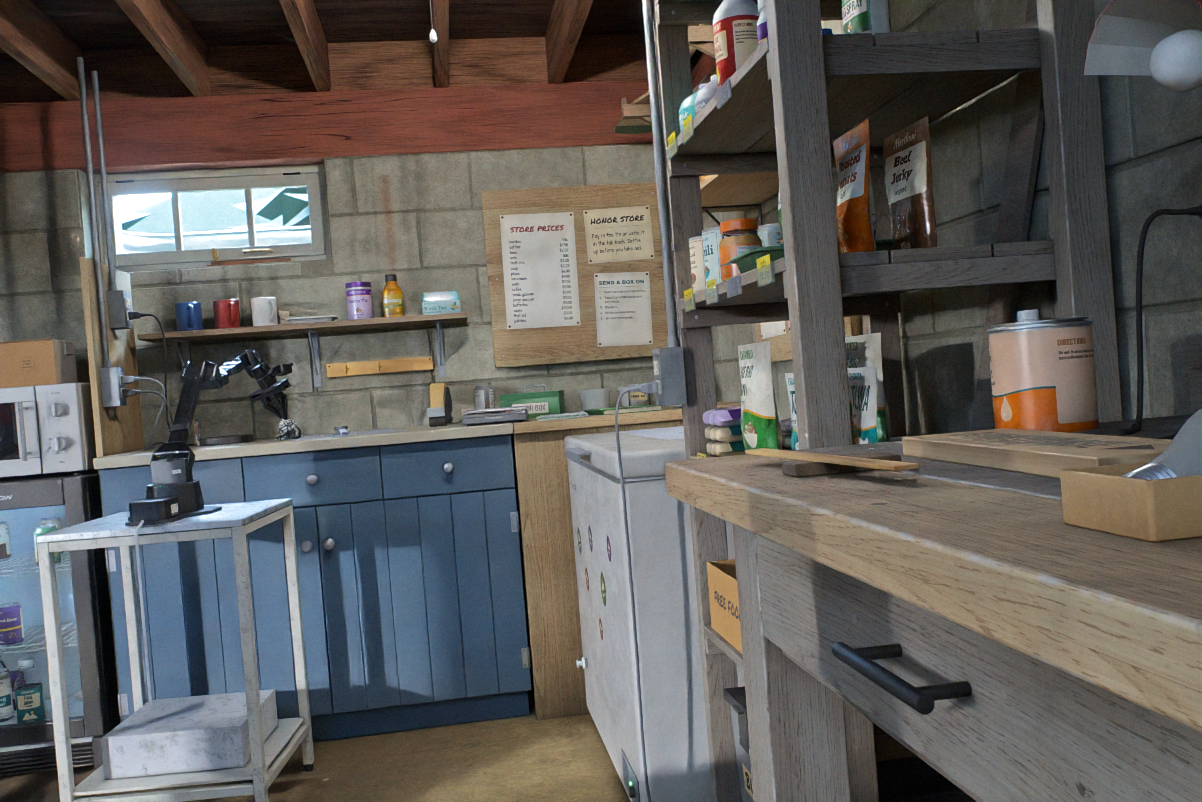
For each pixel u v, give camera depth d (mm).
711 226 3637
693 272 2024
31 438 3025
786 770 1105
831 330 1406
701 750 2225
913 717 741
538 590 3168
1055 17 1449
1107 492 535
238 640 3042
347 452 3083
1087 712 531
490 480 3144
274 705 2802
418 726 3178
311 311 3628
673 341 2099
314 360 3578
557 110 3746
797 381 1422
